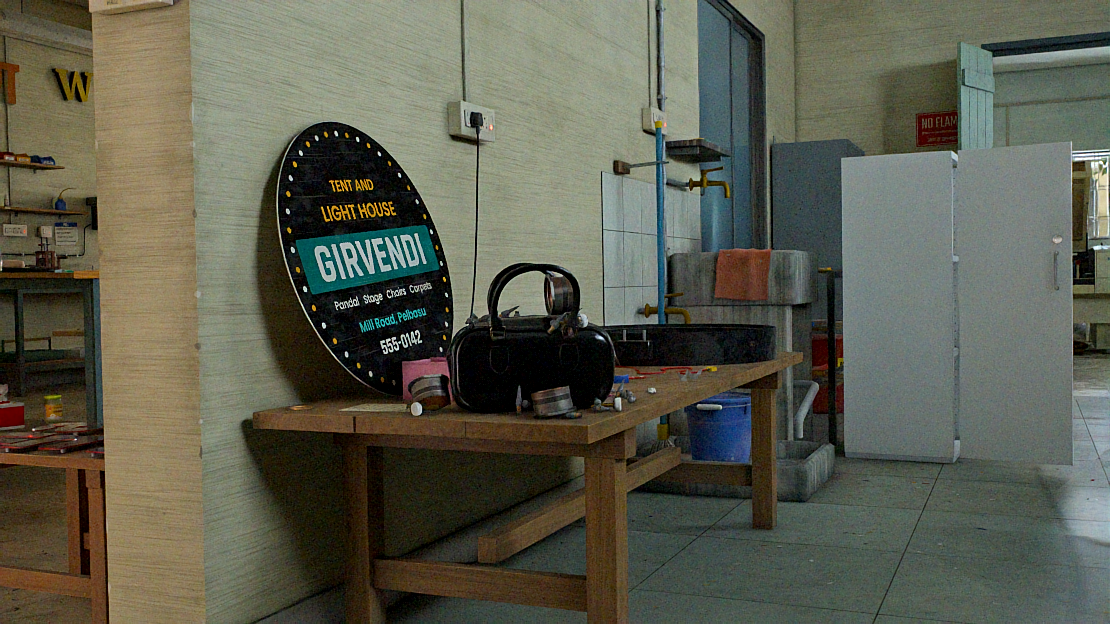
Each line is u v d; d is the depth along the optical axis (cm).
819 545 291.7
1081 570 262.4
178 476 191.3
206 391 190.3
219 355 193.4
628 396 202.0
